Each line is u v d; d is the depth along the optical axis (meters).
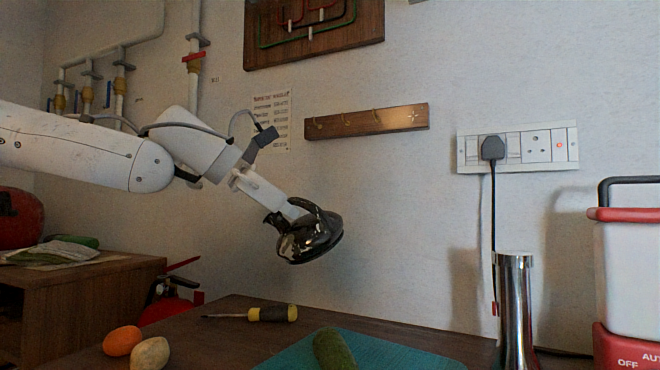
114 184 0.385
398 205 0.643
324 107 0.736
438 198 0.610
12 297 1.031
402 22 0.667
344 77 0.718
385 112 0.638
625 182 0.412
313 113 0.748
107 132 0.382
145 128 0.444
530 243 0.539
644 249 0.380
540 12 0.556
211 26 0.922
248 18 0.831
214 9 0.921
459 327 0.578
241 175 0.436
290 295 0.741
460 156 0.569
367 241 0.667
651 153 0.479
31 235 1.078
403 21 0.666
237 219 0.828
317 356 0.431
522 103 0.559
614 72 0.505
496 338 0.551
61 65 1.194
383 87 0.675
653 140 0.479
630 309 0.384
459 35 0.614
